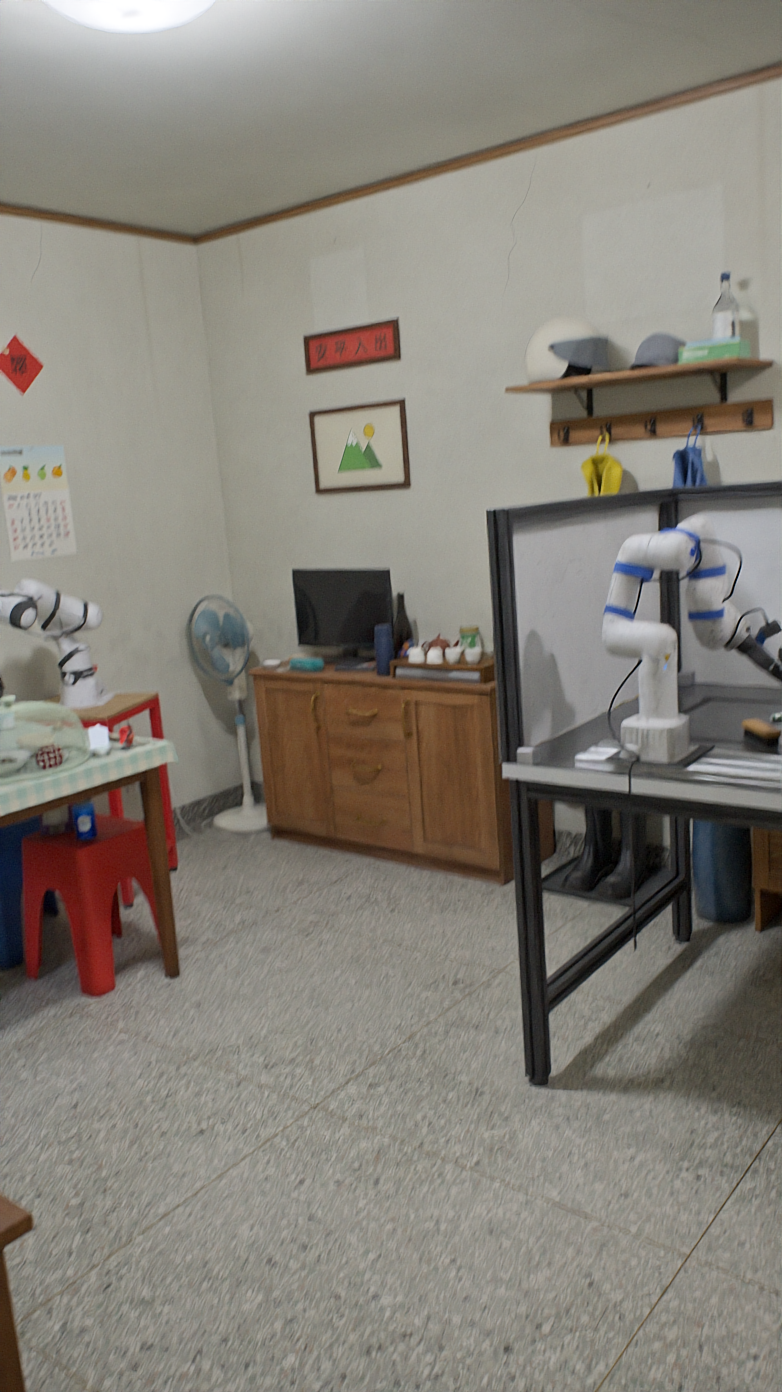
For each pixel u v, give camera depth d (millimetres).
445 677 3923
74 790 3011
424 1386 1800
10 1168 2481
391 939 3564
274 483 4792
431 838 4100
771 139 3265
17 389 4160
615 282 3651
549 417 3900
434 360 4154
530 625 2599
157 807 3295
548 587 2660
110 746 3179
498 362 3985
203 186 4018
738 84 3271
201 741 5004
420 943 3516
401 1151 2434
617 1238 2110
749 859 3468
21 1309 2041
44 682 4329
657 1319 1903
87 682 4059
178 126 3347
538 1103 2579
